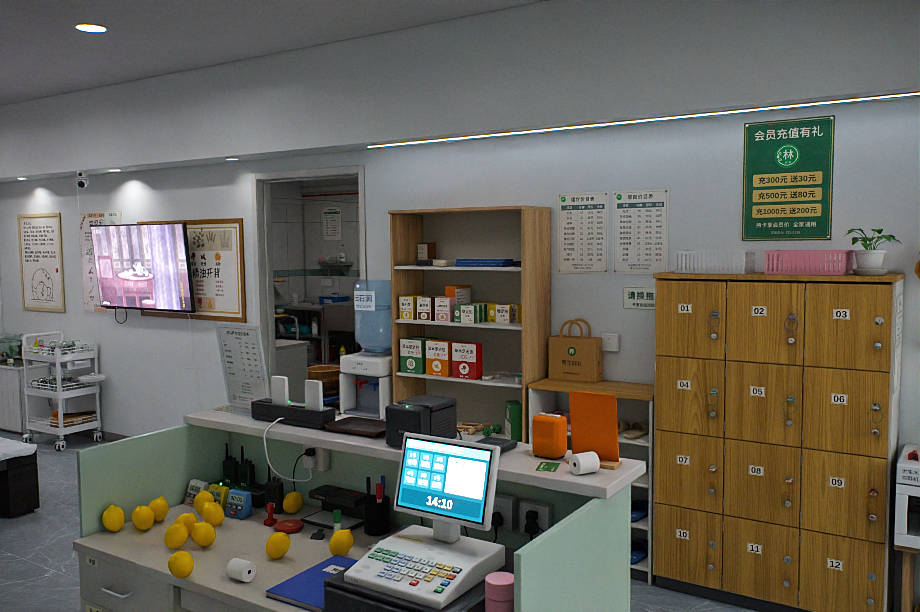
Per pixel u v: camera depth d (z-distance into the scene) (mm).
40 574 3956
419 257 4594
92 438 6705
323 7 3927
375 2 3852
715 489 3485
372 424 2487
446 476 1882
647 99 3617
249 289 5541
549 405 4199
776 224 3604
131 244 5983
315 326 9674
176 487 2641
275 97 4895
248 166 5455
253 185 5428
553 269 4239
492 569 1829
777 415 3319
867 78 3131
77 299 6694
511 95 3997
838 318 3165
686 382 3520
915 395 3358
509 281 4381
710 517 3507
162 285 5858
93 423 6539
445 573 1741
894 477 3294
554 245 4226
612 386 3933
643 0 3595
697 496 3531
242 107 5060
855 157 3415
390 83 4406
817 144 3488
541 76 3899
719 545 3494
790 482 3278
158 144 5543
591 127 4015
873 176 3383
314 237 10192
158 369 6166
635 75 3640
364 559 1844
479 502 1822
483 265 4163
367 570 1800
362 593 1751
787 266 3508
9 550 4273
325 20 4156
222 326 2742
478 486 1831
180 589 2162
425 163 4644
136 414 6363
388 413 2229
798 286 3237
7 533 4524
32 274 7033
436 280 4651
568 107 3832
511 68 3986
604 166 4039
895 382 3136
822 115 3473
